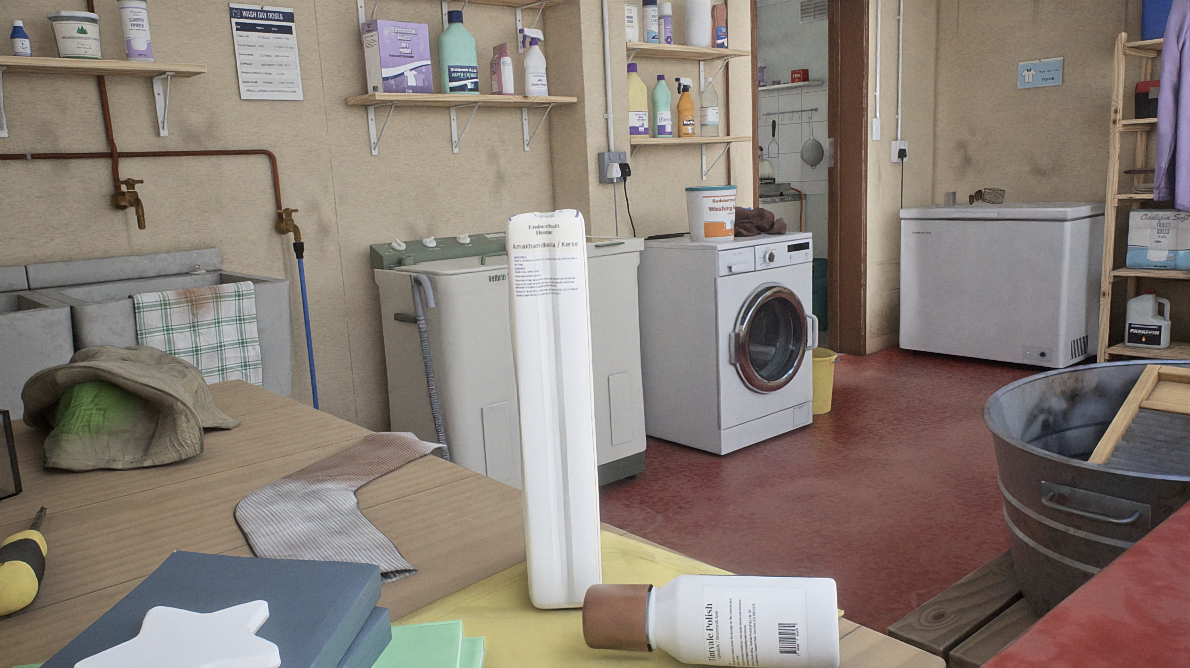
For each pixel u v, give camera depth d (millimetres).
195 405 959
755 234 3762
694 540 2819
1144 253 4567
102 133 2597
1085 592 426
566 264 488
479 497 730
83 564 639
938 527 2832
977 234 4820
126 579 610
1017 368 4823
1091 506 1255
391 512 707
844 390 4540
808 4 6085
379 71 2962
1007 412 1637
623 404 3261
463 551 627
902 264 5179
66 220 2561
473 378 2832
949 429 3823
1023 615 1432
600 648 469
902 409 4154
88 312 2123
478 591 560
